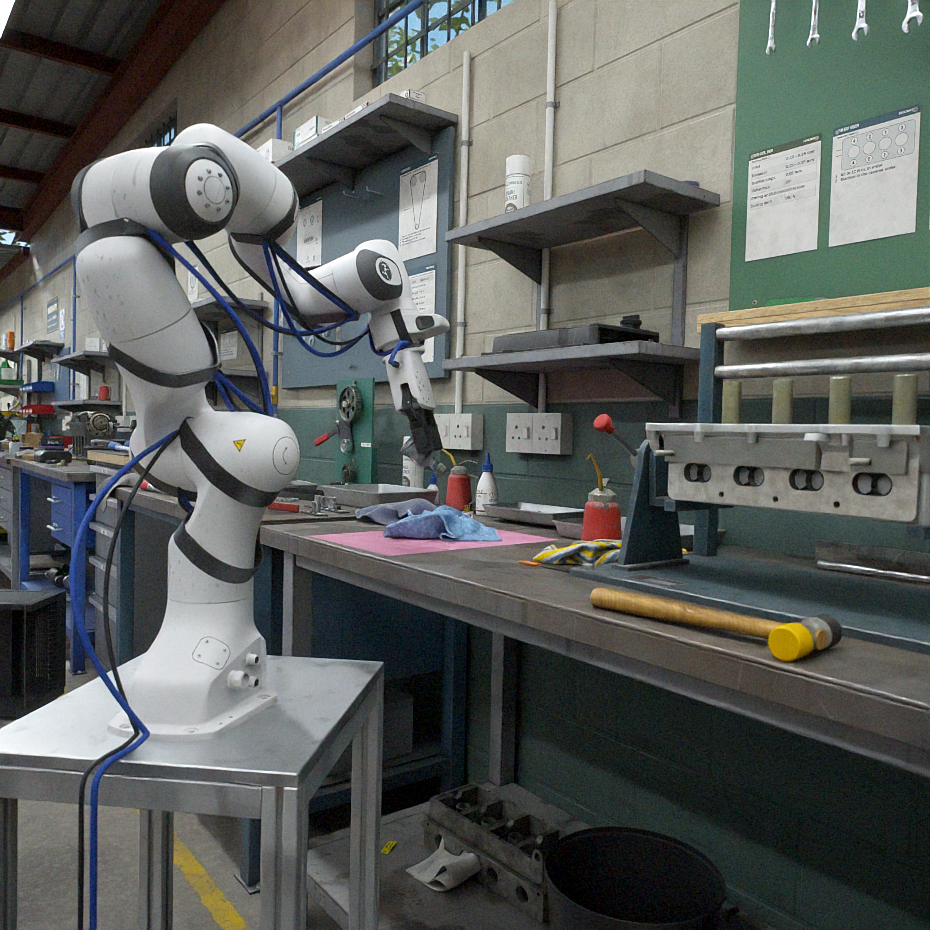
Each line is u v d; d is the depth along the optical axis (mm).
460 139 2357
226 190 913
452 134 2351
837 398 1013
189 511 1071
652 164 1791
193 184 878
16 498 4809
